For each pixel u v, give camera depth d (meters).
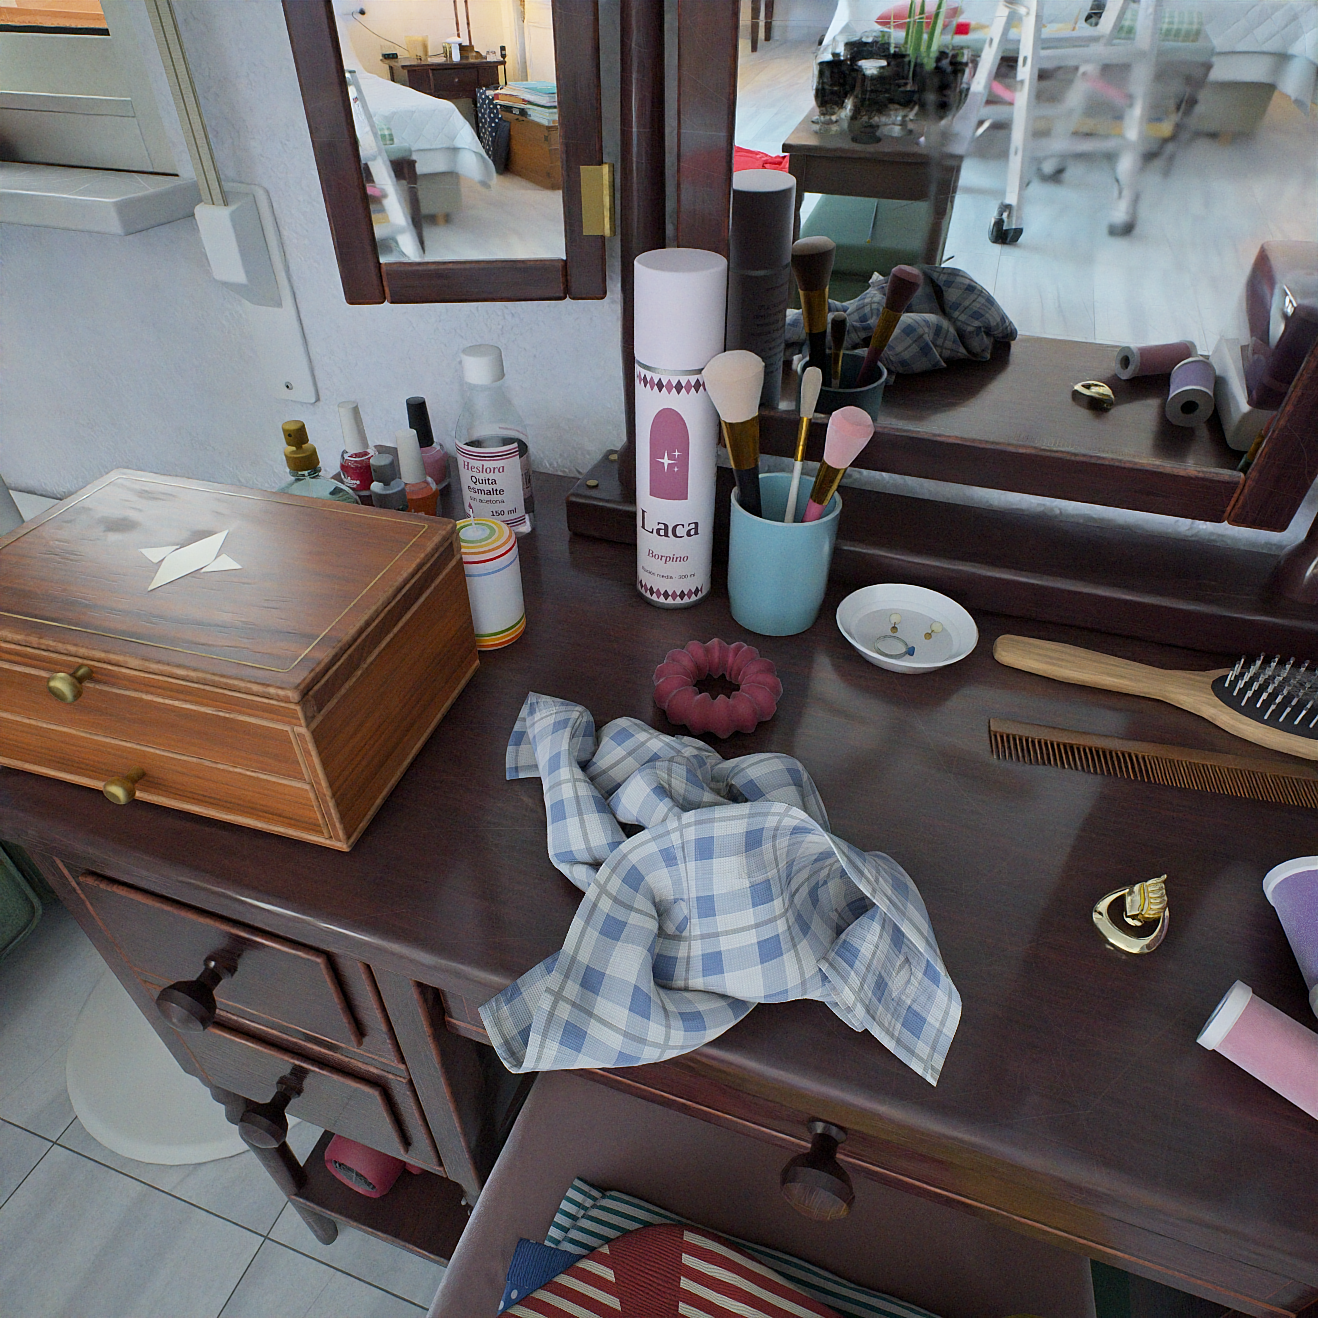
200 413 0.858
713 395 0.475
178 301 0.784
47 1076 1.083
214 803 0.425
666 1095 0.457
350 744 0.402
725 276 0.466
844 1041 0.352
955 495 0.656
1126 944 0.382
